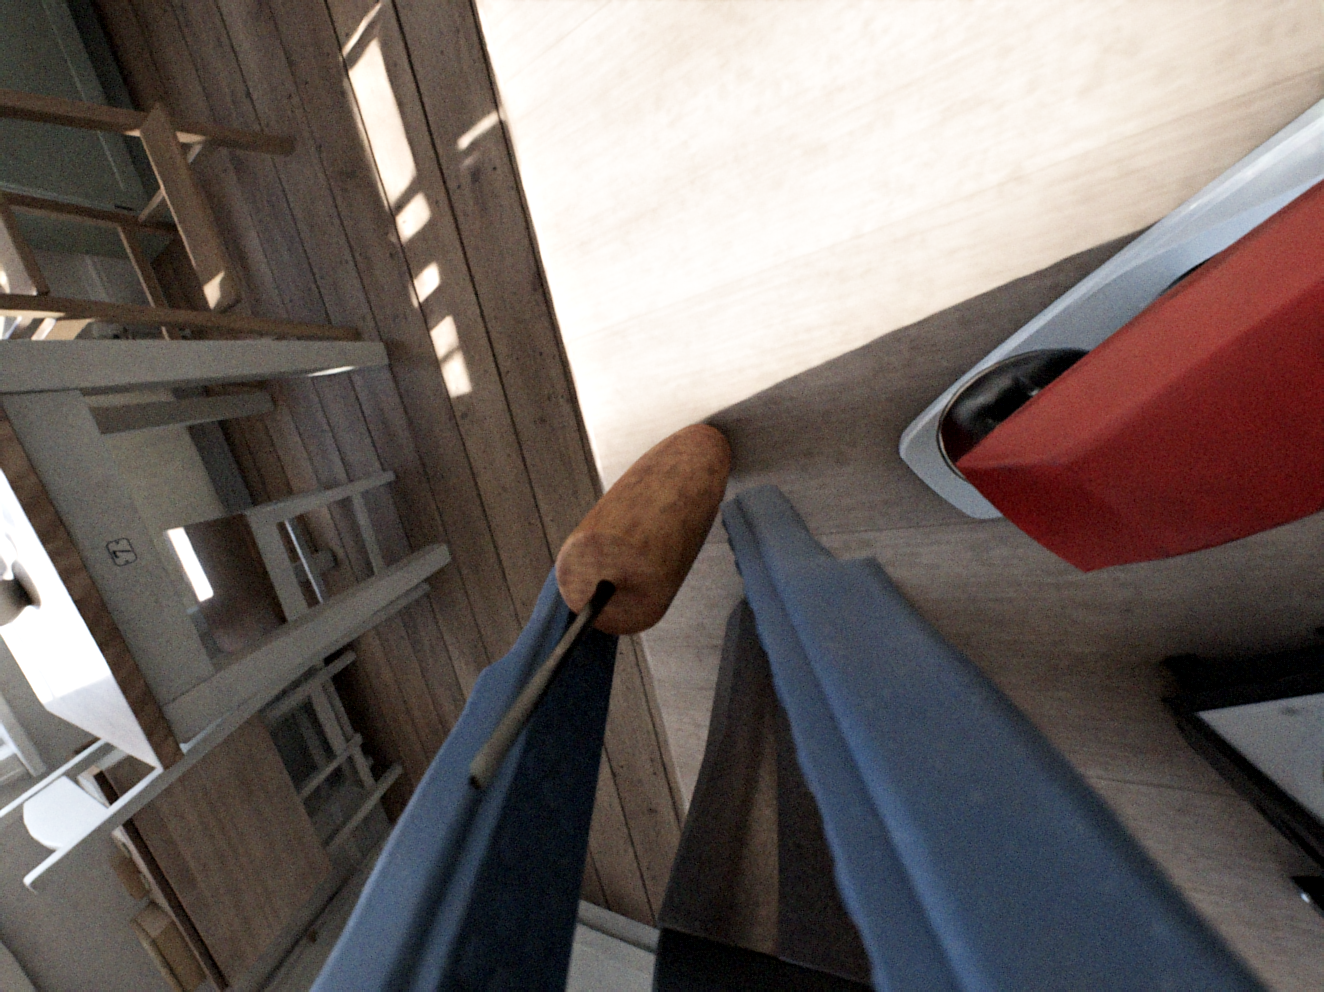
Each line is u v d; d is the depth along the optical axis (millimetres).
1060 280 102
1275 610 102
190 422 1264
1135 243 91
